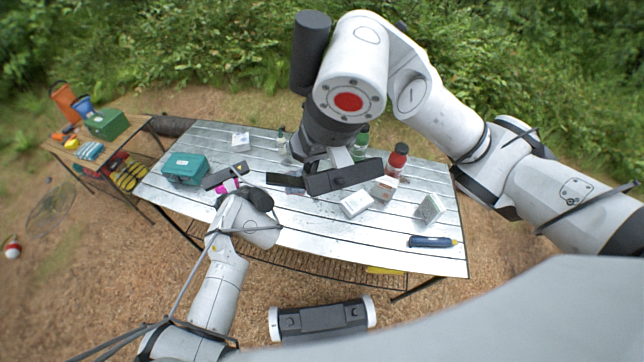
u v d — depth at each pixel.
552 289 0.055
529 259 1.368
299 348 0.057
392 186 0.774
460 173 0.283
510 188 0.222
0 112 1.938
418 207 0.819
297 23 0.161
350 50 0.159
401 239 0.732
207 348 0.202
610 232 0.096
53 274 0.944
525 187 0.198
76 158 0.905
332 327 0.946
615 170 1.875
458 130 0.224
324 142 0.288
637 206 0.086
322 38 0.174
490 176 0.242
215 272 0.291
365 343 0.057
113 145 1.002
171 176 0.801
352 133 0.270
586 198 0.125
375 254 0.691
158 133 2.094
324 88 0.167
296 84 0.230
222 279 0.286
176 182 0.833
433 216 0.733
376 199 0.847
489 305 0.061
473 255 1.420
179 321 0.218
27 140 1.481
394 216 0.797
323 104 0.187
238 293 0.300
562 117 2.072
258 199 0.369
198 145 1.001
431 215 0.743
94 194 1.515
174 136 2.096
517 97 2.075
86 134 1.071
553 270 0.066
